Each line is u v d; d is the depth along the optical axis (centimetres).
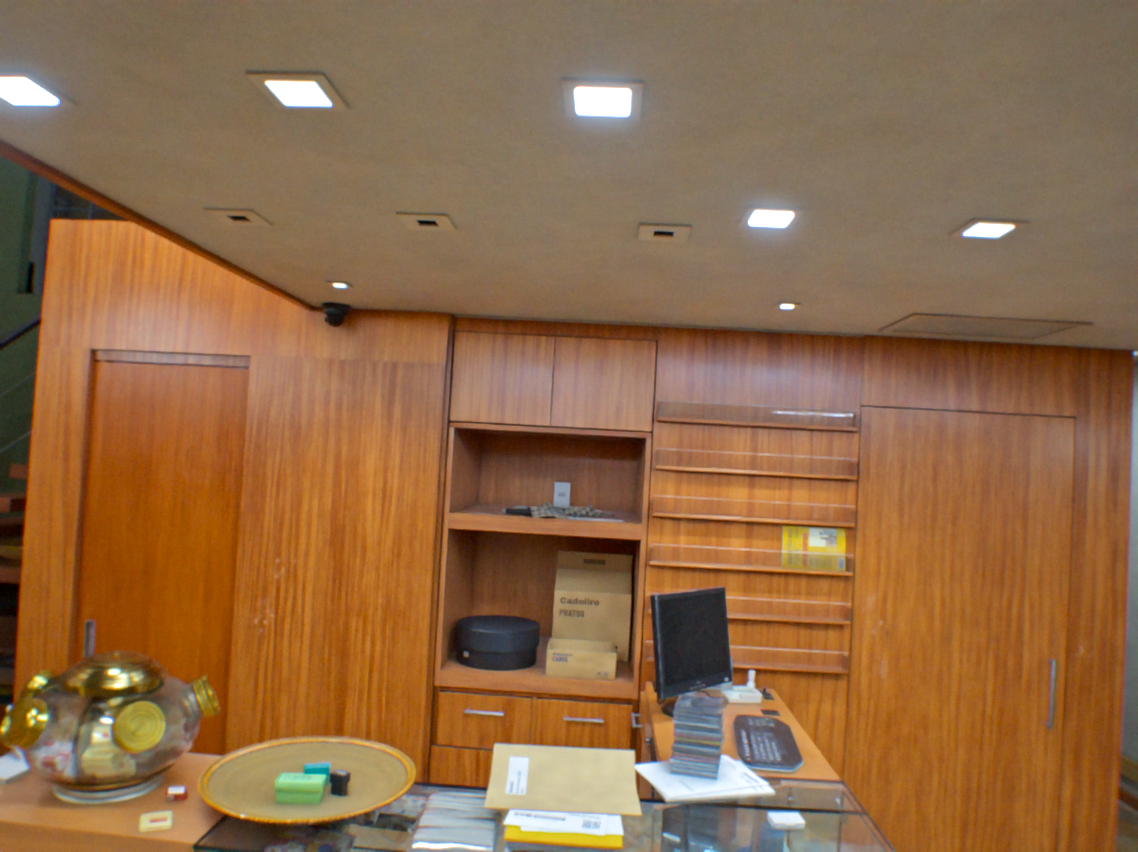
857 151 131.1
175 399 311.9
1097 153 124.6
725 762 216.8
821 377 302.6
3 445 513.1
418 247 209.9
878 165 136.5
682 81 110.8
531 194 162.7
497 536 375.7
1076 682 293.3
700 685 262.5
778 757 219.7
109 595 309.4
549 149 138.3
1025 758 292.8
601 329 307.0
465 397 307.7
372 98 121.3
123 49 108.3
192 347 309.1
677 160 140.1
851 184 146.4
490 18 97.1
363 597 301.0
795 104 115.6
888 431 300.6
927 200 152.1
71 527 307.9
